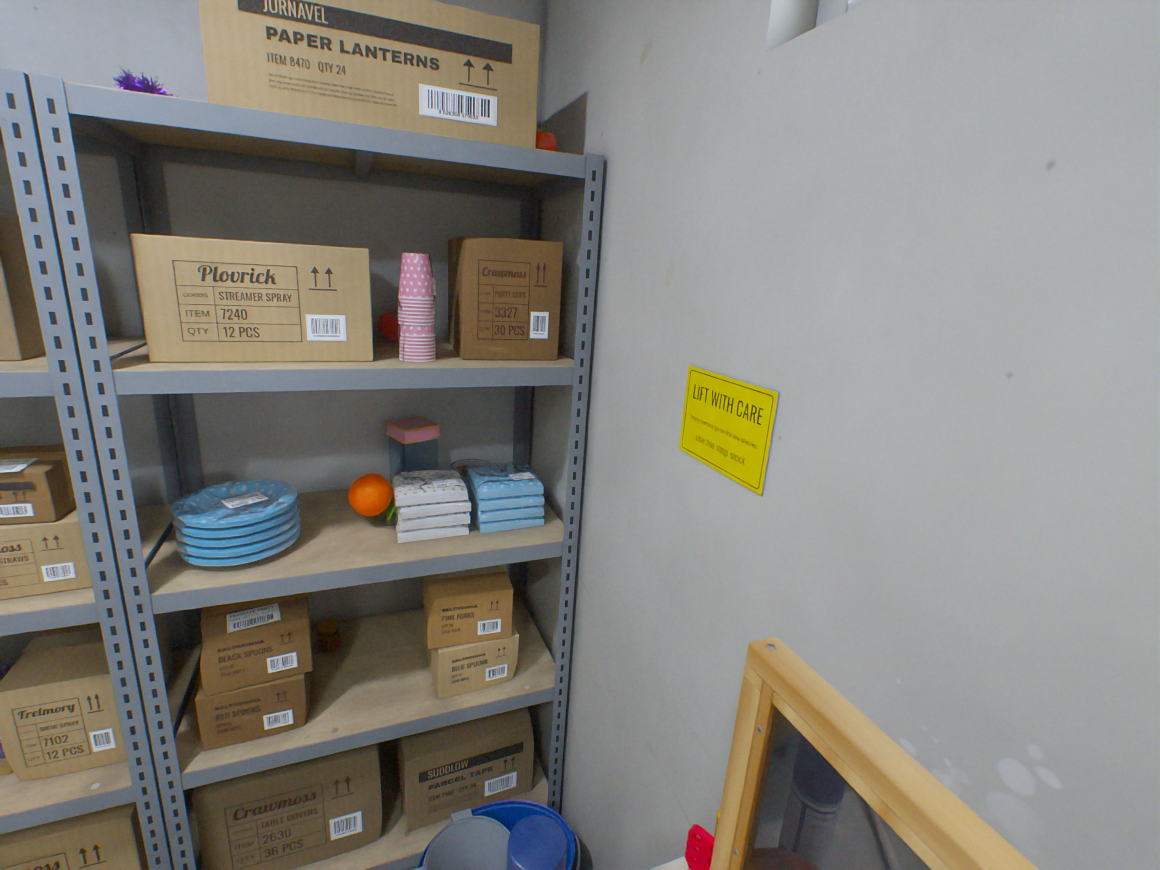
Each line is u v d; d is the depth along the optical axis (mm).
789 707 402
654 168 940
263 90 905
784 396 680
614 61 1058
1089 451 399
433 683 1414
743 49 720
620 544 1130
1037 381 428
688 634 907
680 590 924
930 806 309
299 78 917
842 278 592
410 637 1582
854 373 584
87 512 942
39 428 1252
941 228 491
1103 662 397
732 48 740
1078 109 396
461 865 1306
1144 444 371
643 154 972
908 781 324
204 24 856
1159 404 363
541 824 488
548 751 1655
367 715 1303
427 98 991
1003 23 438
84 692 1085
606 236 1125
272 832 1309
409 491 1257
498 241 1148
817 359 629
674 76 871
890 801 326
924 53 498
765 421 709
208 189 1244
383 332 1368
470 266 1144
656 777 1032
